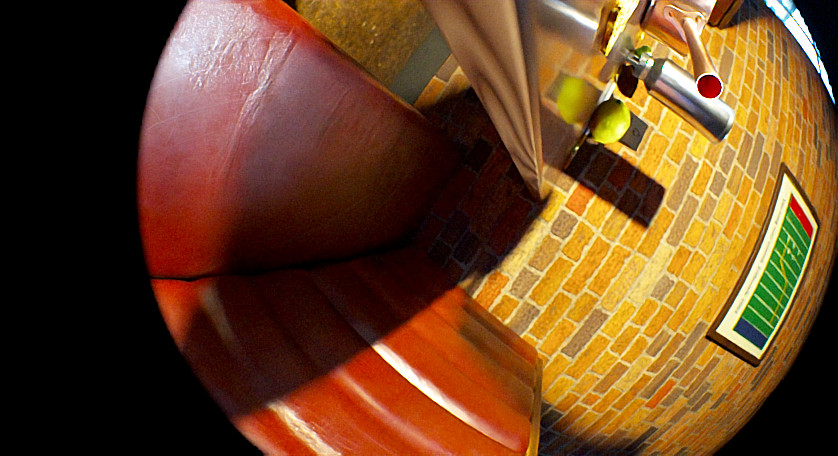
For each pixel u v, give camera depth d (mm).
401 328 569
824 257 707
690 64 1001
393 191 753
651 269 961
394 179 720
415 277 837
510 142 211
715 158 953
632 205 998
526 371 754
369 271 681
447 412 417
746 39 948
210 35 151
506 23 59
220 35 165
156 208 152
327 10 682
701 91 247
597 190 1025
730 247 904
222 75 200
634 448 841
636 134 803
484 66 95
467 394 500
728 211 922
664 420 843
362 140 519
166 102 130
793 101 865
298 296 413
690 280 926
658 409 864
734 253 897
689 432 786
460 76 1148
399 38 1054
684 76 573
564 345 983
